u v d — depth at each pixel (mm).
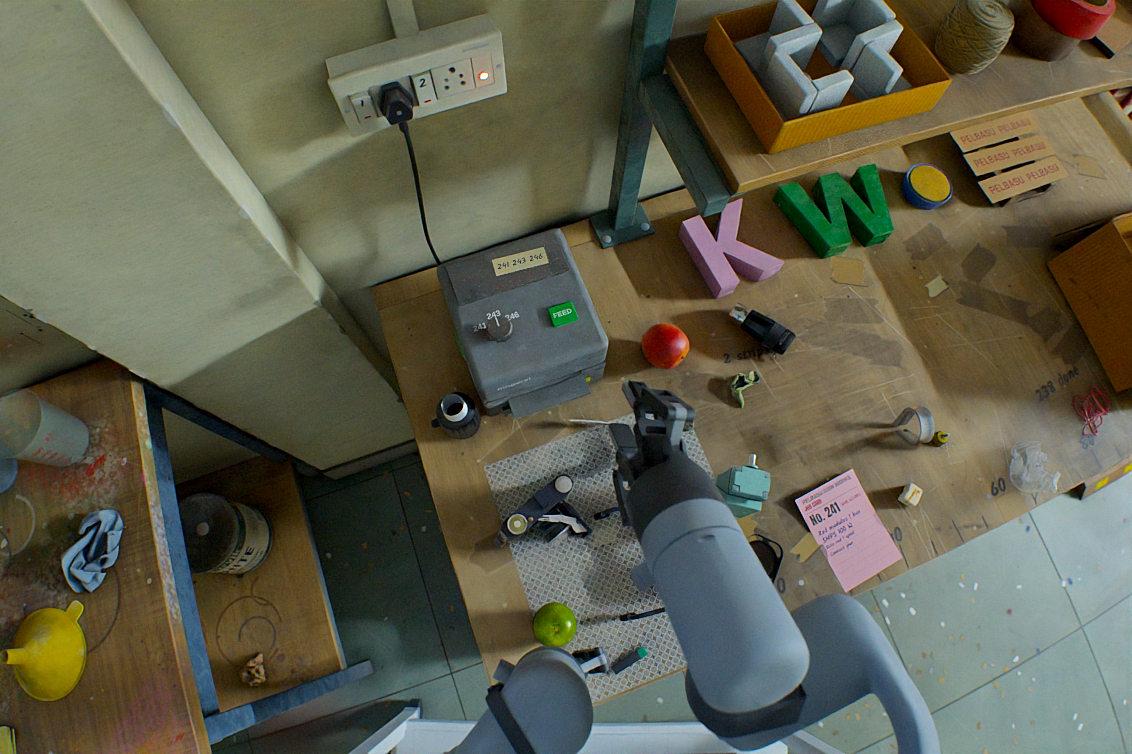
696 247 1003
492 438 939
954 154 1113
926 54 668
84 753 735
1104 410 926
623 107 810
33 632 755
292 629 1388
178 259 696
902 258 1039
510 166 891
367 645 1578
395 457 1724
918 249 1045
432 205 910
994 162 1068
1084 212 1075
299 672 1357
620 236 1048
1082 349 984
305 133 701
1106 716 1482
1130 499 1682
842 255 1040
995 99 706
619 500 579
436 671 1558
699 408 953
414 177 767
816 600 440
